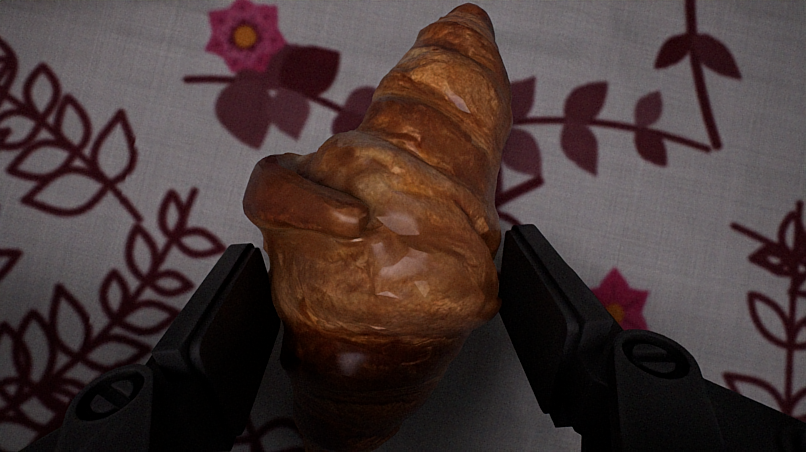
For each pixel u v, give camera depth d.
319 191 0.069
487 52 0.098
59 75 0.124
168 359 0.062
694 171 0.132
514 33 0.131
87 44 0.125
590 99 0.132
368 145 0.081
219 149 0.126
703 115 0.133
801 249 0.133
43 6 0.125
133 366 0.062
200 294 0.075
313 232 0.076
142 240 0.123
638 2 0.134
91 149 0.124
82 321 0.121
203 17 0.127
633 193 0.131
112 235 0.123
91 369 0.121
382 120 0.091
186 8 0.127
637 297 0.129
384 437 0.095
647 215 0.131
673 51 0.134
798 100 0.135
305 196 0.070
